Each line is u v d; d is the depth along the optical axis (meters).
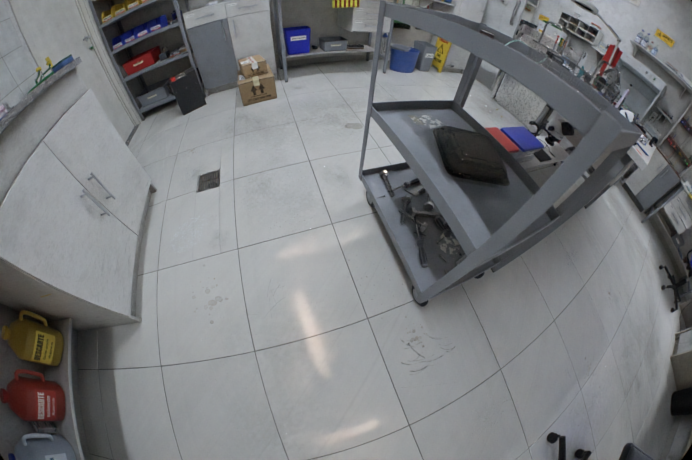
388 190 0.983
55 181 0.359
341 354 0.729
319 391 0.651
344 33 1.988
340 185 1.157
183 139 1.383
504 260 0.831
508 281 0.889
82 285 0.428
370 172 1.022
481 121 1.684
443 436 0.546
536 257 0.962
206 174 1.181
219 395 0.604
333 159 1.265
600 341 0.658
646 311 0.681
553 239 1.030
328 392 0.651
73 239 0.427
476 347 0.733
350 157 1.280
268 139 1.358
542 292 0.852
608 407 0.427
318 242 0.974
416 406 0.621
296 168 1.215
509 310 0.812
